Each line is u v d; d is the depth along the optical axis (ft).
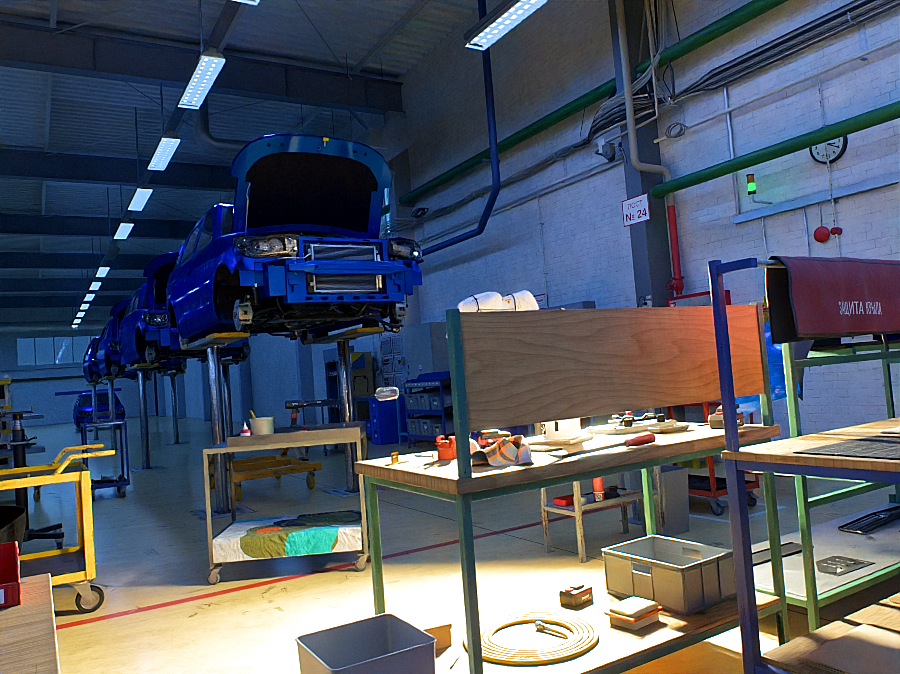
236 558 13.946
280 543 14.021
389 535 17.252
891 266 8.057
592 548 14.585
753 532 14.815
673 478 15.146
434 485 6.550
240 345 34.647
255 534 14.227
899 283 8.032
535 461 6.973
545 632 7.943
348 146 20.603
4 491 31.898
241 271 18.006
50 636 3.118
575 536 15.716
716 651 9.038
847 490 9.312
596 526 16.515
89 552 12.648
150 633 11.368
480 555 14.726
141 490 28.888
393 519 19.166
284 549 14.026
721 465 23.956
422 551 15.434
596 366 7.198
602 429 9.127
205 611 12.320
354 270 18.423
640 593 8.673
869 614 7.799
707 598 8.309
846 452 6.345
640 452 7.357
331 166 20.677
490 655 7.325
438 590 12.552
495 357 6.574
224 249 18.941
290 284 17.923
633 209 26.110
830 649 6.832
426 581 13.158
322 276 18.476
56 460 14.672
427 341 39.592
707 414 16.560
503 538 16.055
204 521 20.937
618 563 8.969
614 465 7.158
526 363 6.750
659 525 14.761
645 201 25.590
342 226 21.665
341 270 18.241
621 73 26.376
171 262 34.839
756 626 6.978
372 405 41.617
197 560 16.125
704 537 14.739
